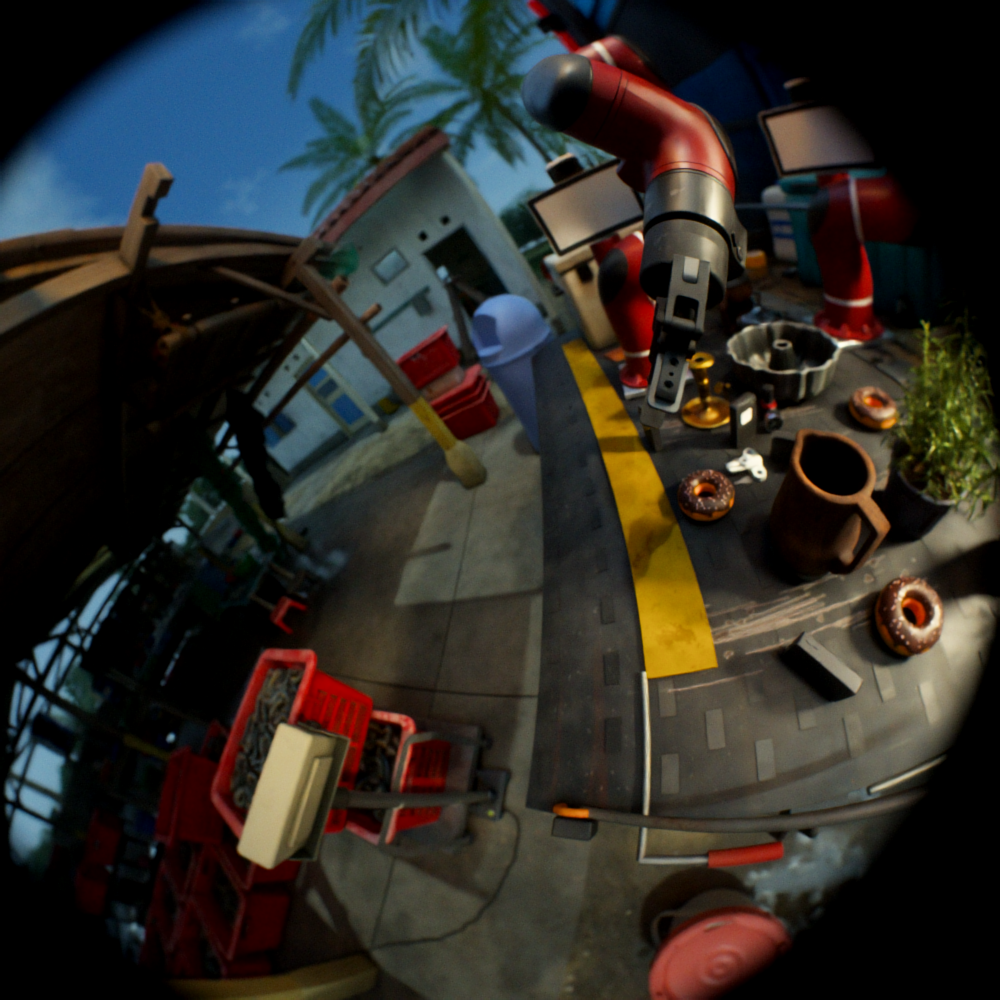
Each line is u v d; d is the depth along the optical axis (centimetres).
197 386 176.2
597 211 44.5
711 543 37.5
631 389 71.5
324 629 222.5
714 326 66.8
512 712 103.3
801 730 14.8
